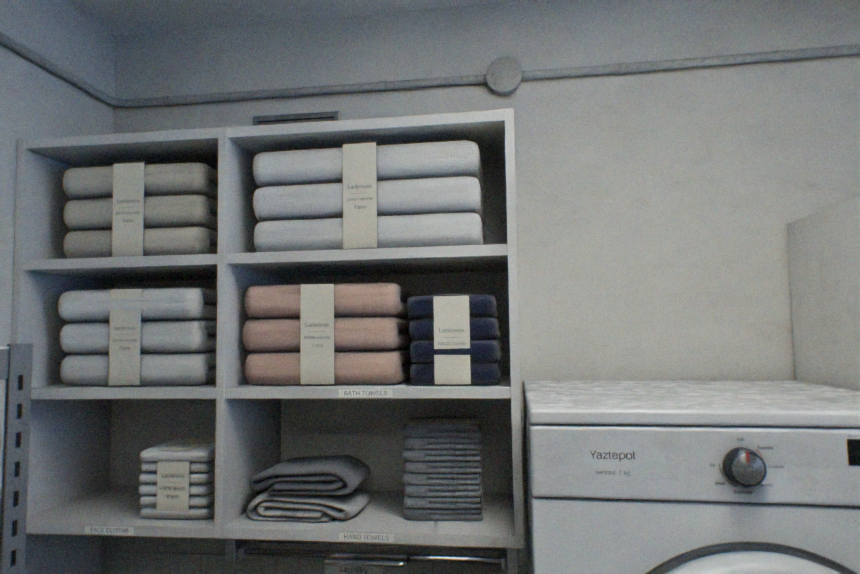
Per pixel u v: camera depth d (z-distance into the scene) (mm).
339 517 1261
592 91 1525
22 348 833
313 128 1274
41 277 1402
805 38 1463
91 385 1364
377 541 1199
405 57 1599
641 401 982
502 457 1481
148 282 1641
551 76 1524
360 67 1615
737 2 1490
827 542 833
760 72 1472
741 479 828
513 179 1206
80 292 1369
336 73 1623
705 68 1491
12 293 1347
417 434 1274
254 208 1315
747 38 1482
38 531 1301
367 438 1530
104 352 1362
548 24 1552
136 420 1620
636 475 869
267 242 1298
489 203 1526
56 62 1497
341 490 1264
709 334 1449
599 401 989
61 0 1521
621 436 875
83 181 1371
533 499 891
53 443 1427
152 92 1695
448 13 1591
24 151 1364
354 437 1535
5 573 800
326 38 1634
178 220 1345
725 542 851
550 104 1538
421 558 1207
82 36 1590
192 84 1680
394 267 1393
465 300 1225
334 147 1378
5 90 1344
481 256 1217
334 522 1264
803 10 1468
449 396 1198
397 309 1284
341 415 1544
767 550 851
